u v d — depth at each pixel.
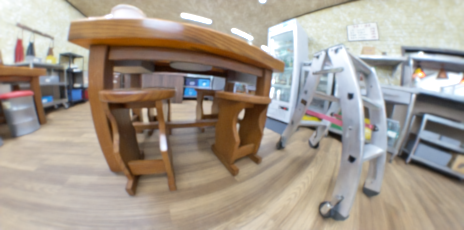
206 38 0.352
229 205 0.312
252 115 0.637
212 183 0.425
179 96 2.329
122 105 0.286
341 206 0.154
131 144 0.346
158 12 1.665
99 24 0.131
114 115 0.231
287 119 1.520
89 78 0.189
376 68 0.522
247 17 2.037
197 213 0.260
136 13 0.221
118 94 0.178
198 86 3.045
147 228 0.151
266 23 2.138
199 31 0.330
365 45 0.581
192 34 0.321
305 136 1.059
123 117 0.296
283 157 0.663
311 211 0.229
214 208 0.292
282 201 0.313
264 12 1.712
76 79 0.979
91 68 0.186
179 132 0.927
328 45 1.135
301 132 1.195
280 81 1.890
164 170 0.364
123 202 0.193
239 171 0.527
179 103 2.368
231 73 0.845
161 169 0.356
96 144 0.398
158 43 0.308
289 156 0.670
